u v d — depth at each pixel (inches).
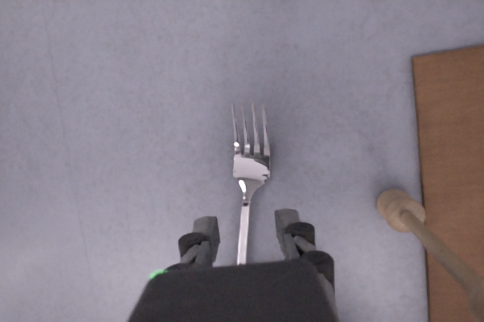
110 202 9.02
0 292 11.23
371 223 6.86
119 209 8.95
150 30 7.89
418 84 6.08
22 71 9.43
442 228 6.28
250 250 7.85
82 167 9.17
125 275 9.22
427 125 6.12
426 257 6.53
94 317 9.87
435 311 6.53
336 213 7.07
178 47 7.72
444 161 6.11
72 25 8.62
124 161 8.67
